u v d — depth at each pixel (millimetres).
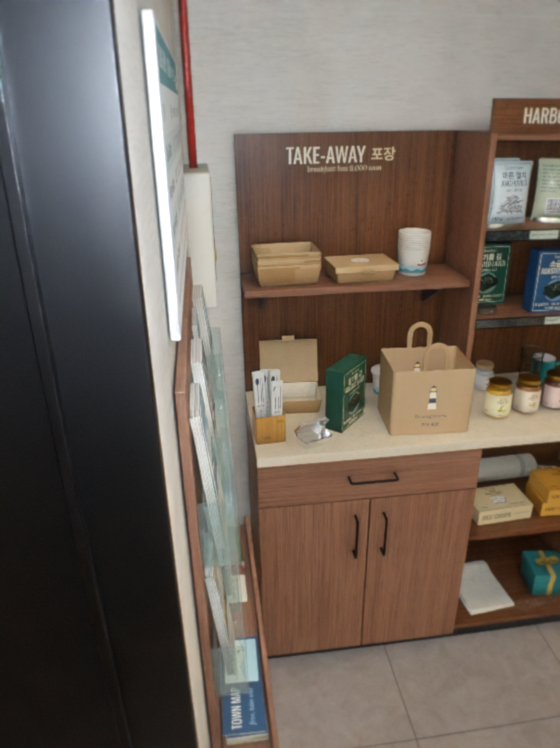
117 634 522
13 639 510
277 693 1977
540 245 1971
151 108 567
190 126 1464
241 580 1380
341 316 1989
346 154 1774
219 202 1801
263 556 1829
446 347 1660
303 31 1634
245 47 1633
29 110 344
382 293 1973
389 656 2104
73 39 332
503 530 1967
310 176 1788
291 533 1805
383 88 1722
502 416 1839
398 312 2008
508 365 2148
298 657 2109
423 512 1836
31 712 551
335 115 1737
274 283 1740
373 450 1705
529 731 1824
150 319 485
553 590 2206
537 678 1999
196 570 771
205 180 1408
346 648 2133
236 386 2064
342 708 1921
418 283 1757
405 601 1988
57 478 449
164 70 669
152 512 472
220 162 1753
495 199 1710
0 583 483
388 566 1911
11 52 330
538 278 1811
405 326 2033
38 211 368
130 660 537
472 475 1800
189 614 696
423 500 1816
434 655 2102
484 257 1879
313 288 1724
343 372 1712
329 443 1739
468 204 1747
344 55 1672
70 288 391
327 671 2053
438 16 1658
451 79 1733
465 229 1781
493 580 2287
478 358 2121
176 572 517
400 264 1835
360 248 1900
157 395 502
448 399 1730
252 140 1725
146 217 506
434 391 1716
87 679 541
